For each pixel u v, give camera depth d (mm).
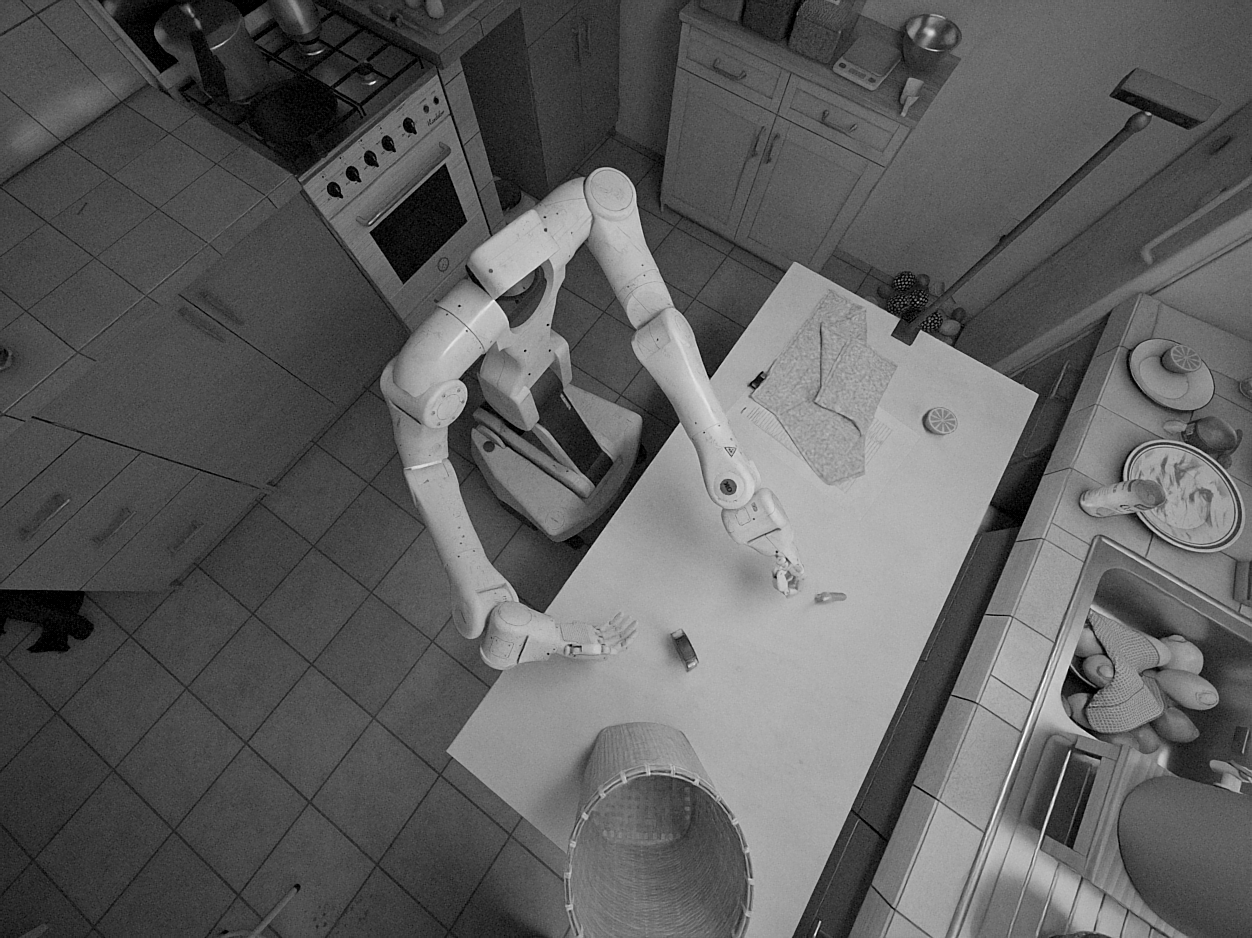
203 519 1629
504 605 759
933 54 1383
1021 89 1461
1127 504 884
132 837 1510
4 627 1695
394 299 1778
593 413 1584
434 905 1471
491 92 1935
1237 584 924
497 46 1727
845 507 1062
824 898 941
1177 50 1229
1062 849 757
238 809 1539
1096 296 1261
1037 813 803
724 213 2098
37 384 1018
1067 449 1044
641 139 2450
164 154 1222
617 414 1584
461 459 1922
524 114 1926
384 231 1967
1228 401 1056
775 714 930
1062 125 1473
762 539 778
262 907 1461
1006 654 882
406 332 1961
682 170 2043
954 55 1485
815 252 1984
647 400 2019
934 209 1891
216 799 1546
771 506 737
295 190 1235
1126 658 957
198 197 1180
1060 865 779
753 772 898
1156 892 659
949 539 1044
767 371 1165
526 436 1595
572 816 871
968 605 1078
